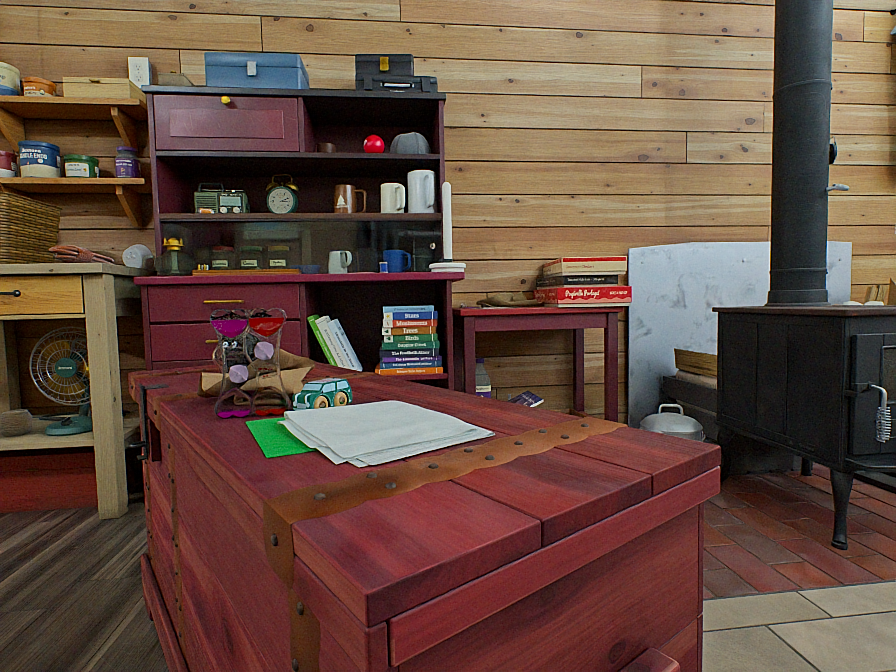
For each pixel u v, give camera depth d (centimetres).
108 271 155.5
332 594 28.6
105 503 158.5
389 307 174.2
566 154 217.9
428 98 179.0
